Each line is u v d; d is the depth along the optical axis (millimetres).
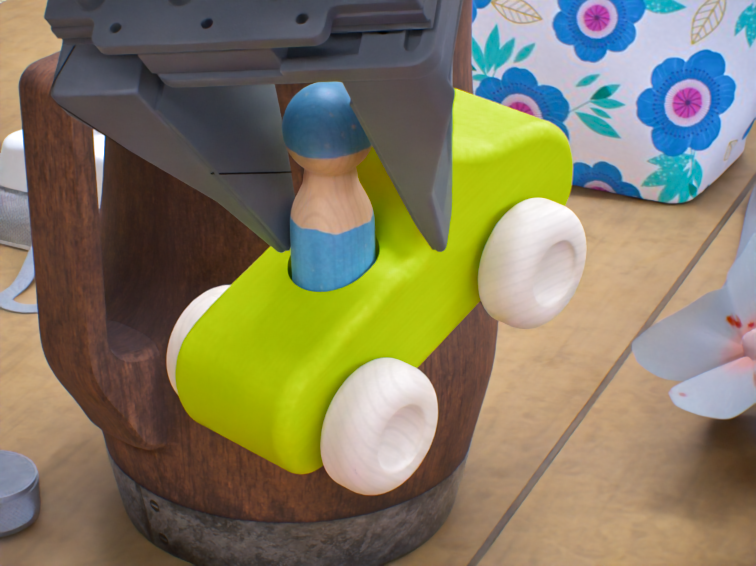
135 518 666
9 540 666
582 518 679
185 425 618
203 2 418
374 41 414
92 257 579
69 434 727
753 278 723
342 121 476
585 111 906
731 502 688
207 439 617
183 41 416
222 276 602
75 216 571
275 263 507
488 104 526
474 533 670
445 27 415
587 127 908
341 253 491
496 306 510
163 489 641
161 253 611
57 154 567
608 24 892
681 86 894
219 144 468
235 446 615
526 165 515
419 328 505
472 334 631
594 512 682
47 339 600
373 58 413
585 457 714
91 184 571
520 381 763
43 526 673
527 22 905
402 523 646
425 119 428
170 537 652
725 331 710
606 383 761
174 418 618
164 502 644
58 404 746
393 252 500
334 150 477
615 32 892
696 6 883
